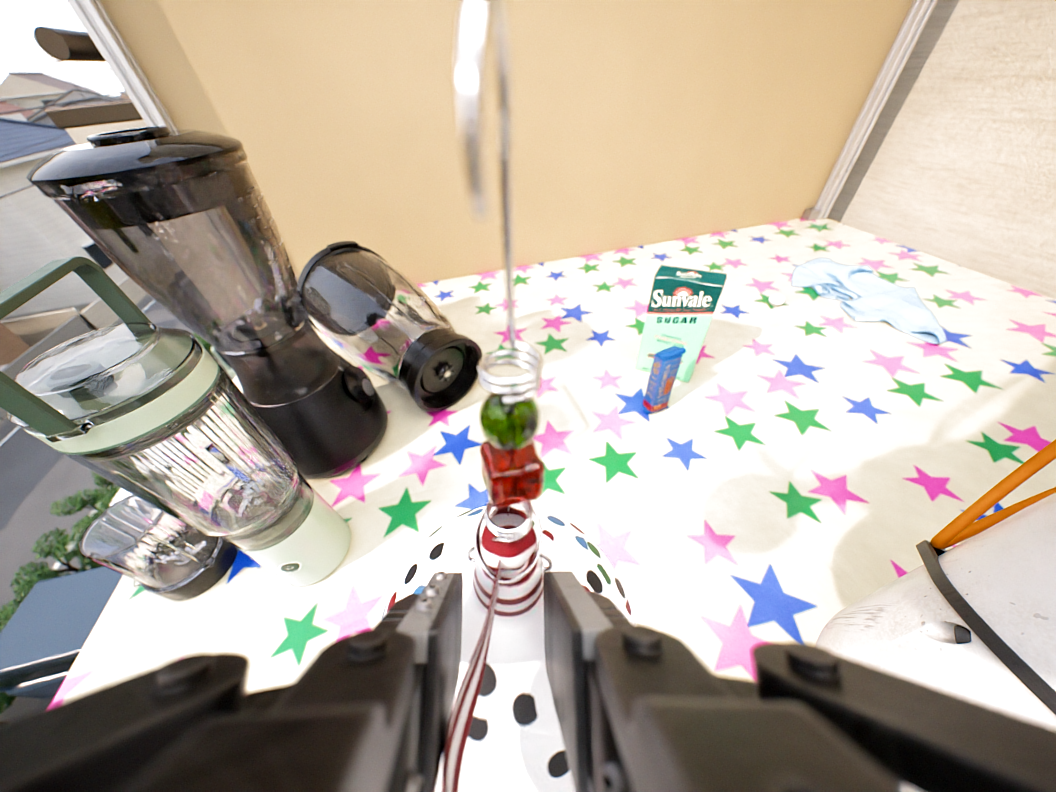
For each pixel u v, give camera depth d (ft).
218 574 1.338
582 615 0.193
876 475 1.447
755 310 2.368
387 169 2.462
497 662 0.277
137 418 0.692
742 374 1.936
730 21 2.324
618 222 3.075
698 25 2.302
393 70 2.136
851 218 3.518
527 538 0.247
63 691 1.134
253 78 2.034
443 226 2.790
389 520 1.474
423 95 2.242
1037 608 0.394
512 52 2.197
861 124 2.893
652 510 1.415
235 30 1.901
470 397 1.976
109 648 1.212
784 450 1.567
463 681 0.196
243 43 1.938
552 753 0.266
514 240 2.985
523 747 0.263
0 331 41.457
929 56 2.765
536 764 0.263
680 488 1.474
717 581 1.213
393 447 1.758
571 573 0.275
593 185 2.826
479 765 0.263
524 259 3.117
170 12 1.816
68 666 17.086
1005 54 2.417
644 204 3.018
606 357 2.135
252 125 2.165
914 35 2.532
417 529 1.436
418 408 1.945
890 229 3.234
